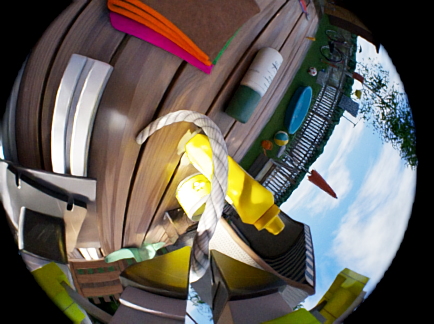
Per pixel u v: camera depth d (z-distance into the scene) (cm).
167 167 21.5
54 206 6.0
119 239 25.2
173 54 10.8
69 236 8.6
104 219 18.5
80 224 9.5
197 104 17.4
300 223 120.1
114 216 19.9
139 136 14.1
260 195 13.2
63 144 6.1
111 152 13.5
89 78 5.2
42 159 6.4
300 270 52.7
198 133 21.1
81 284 31.2
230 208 159.7
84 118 6.7
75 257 16.3
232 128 25.8
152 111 14.1
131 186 19.8
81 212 9.1
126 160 15.7
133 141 14.8
